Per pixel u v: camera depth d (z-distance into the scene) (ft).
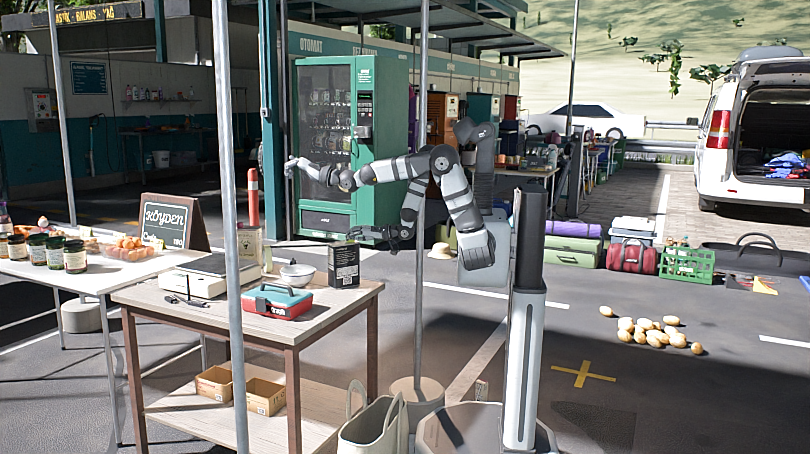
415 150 25.194
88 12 37.993
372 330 7.539
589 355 10.801
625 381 9.797
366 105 17.108
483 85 35.865
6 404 8.764
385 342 11.298
